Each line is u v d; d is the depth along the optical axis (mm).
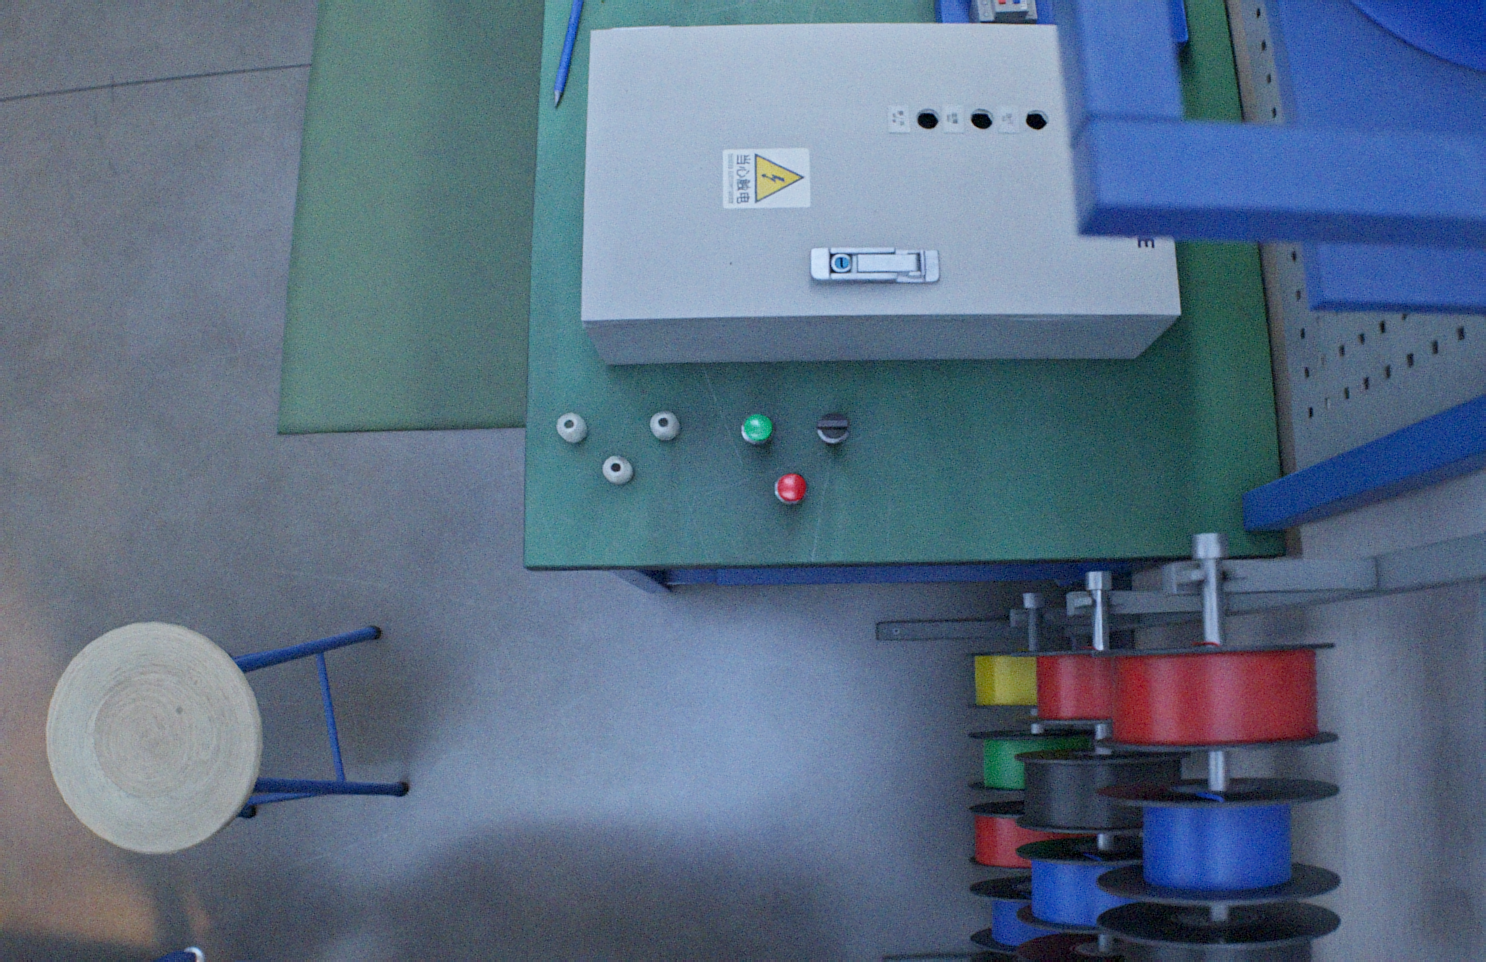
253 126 2127
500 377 2047
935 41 1085
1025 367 1205
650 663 1983
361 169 2105
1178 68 1250
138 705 1435
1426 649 926
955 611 1989
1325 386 999
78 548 2020
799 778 1955
